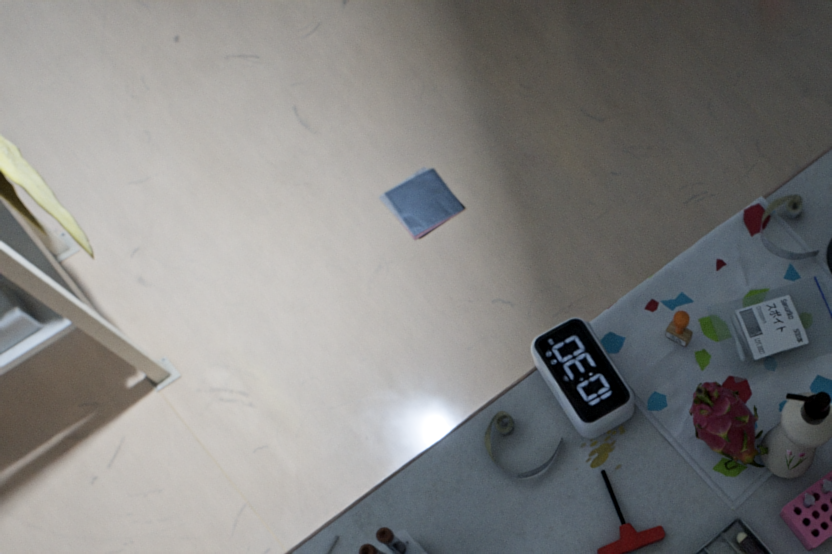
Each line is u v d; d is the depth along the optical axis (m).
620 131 2.019
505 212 1.931
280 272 1.837
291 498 1.711
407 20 2.041
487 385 1.817
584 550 0.879
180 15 1.981
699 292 0.970
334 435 1.754
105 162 1.864
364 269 1.859
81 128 1.880
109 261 1.805
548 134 1.997
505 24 2.067
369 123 1.956
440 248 1.891
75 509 1.663
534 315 1.871
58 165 1.851
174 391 1.745
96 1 1.969
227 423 1.738
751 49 2.122
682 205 1.983
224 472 1.711
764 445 0.897
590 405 0.880
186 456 1.712
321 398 1.772
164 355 1.763
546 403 0.917
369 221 1.891
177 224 1.843
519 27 2.069
